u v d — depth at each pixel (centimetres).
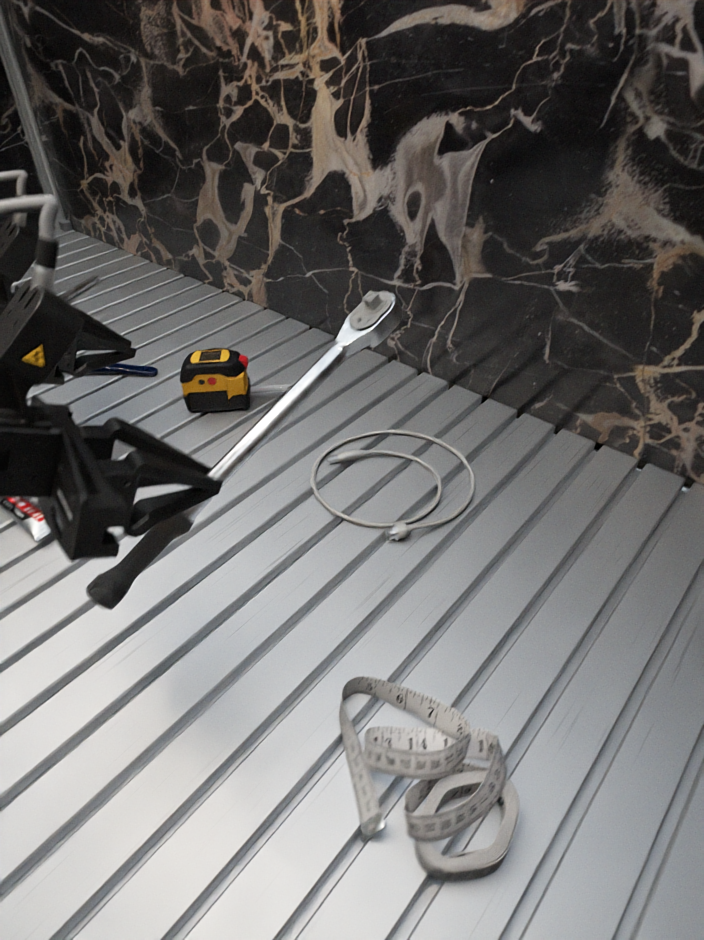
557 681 49.9
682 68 49.2
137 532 39.9
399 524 59.9
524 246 65.3
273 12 70.8
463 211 67.9
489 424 74.4
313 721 46.3
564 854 39.5
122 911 37.4
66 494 35.0
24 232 57.5
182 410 77.4
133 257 115.5
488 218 66.4
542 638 51.6
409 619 53.2
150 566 59.4
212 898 38.9
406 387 80.8
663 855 40.4
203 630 52.9
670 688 48.0
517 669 49.4
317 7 66.9
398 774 40.5
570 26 52.7
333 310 89.2
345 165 75.0
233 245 96.4
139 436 42.4
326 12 66.6
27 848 40.1
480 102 60.8
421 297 77.6
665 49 49.3
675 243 55.8
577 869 38.8
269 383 81.9
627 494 64.8
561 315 66.6
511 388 75.7
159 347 89.6
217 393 75.0
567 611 53.6
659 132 52.4
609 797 42.0
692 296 57.2
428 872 38.4
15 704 47.6
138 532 39.9
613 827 40.6
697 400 61.7
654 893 37.8
